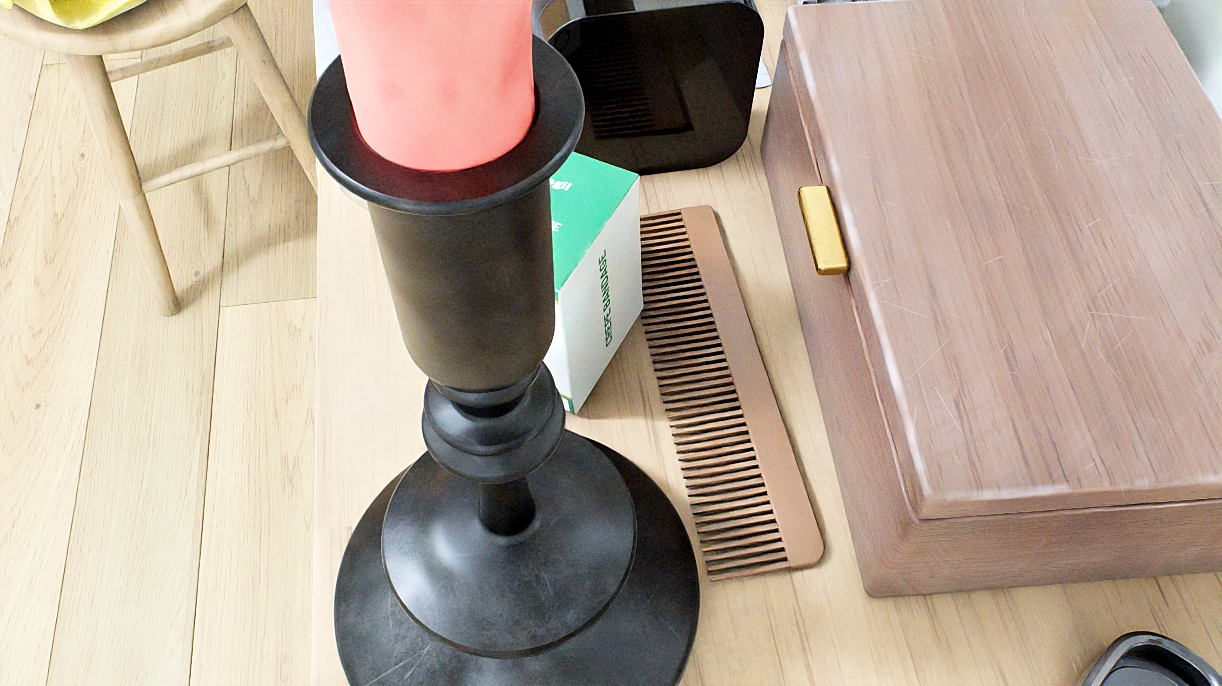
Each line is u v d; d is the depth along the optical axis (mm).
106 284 1448
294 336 1407
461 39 154
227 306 1433
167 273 1375
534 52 189
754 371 437
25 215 1512
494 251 191
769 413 426
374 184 170
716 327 450
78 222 1507
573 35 427
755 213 492
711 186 501
